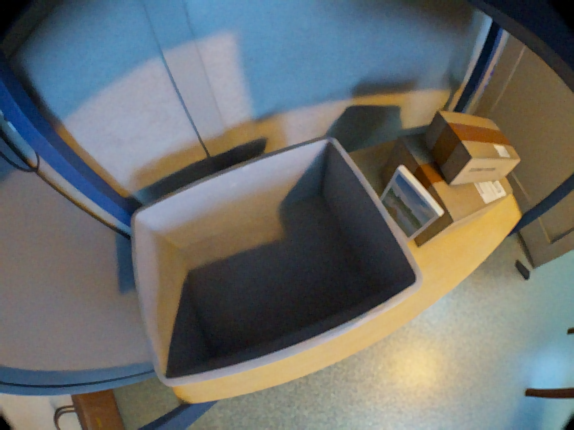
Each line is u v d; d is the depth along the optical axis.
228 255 0.461
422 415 0.407
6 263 0.114
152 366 0.424
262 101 0.426
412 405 0.434
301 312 0.402
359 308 0.307
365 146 0.725
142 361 0.398
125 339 0.383
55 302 0.217
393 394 0.465
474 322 0.521
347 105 0.520
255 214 0.485
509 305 0.513
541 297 0.475
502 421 0.258
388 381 0.488
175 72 0.275
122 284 0.473
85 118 0.248
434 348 0.511
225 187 0.364
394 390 0.471
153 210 0.329
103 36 0.149
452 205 0.323
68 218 0.326
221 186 0.358
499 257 0.607
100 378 0.235
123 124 0.314
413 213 0.361
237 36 0.272
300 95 0.446
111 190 0.370
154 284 0.302
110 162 0.366
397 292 0.254
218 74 0.328
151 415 0.439
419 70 0.451
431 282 0.407
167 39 0.215
